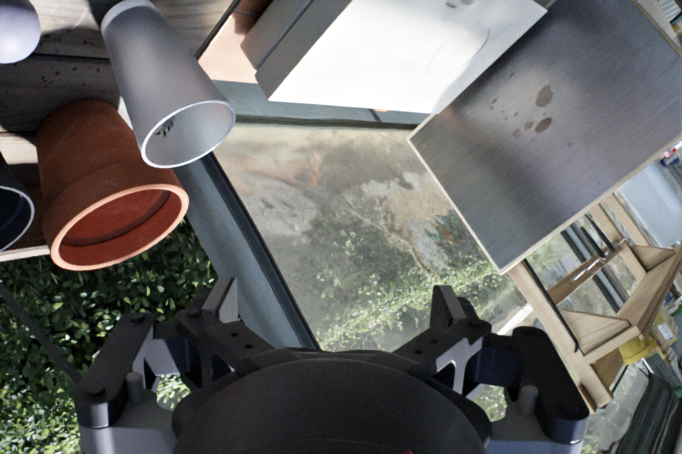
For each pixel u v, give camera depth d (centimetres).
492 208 129.0
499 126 126.1
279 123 122.3
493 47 114.4
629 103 109.5
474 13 97.5
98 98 61.8
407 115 172.0
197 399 14.9
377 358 15.9
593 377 122.8
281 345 78.2
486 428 14.6
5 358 249.9
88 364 303.9
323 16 79.1
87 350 307.7
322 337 412.2
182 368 19.6
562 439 14.5
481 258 662.2
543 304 128.4
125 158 56.8
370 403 10.5
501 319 1844.0
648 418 154.9
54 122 58.3
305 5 80.8
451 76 115.7
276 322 78.4
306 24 80.9
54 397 254.9
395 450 9.3
